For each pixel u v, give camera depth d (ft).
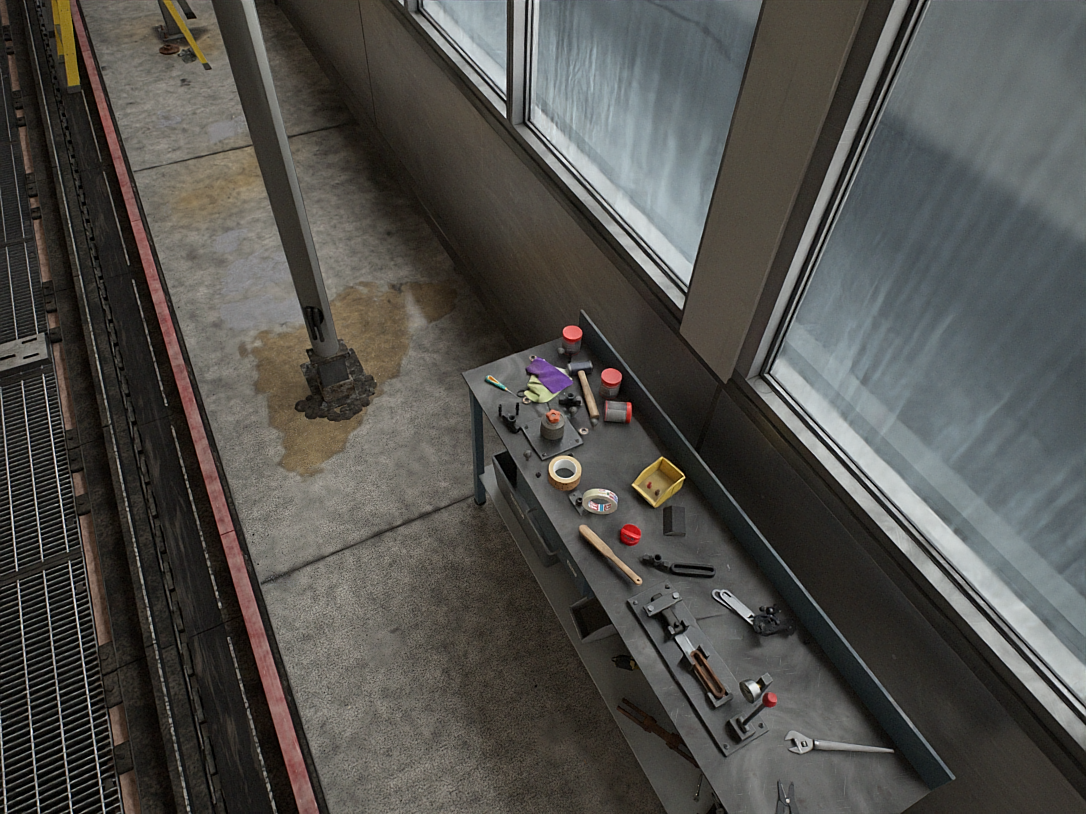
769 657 7.068
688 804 8.141
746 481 8.264
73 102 18.244
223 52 20.383
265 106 8.569
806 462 7.185
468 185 13.142
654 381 9.403
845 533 7.014
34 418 12.216
